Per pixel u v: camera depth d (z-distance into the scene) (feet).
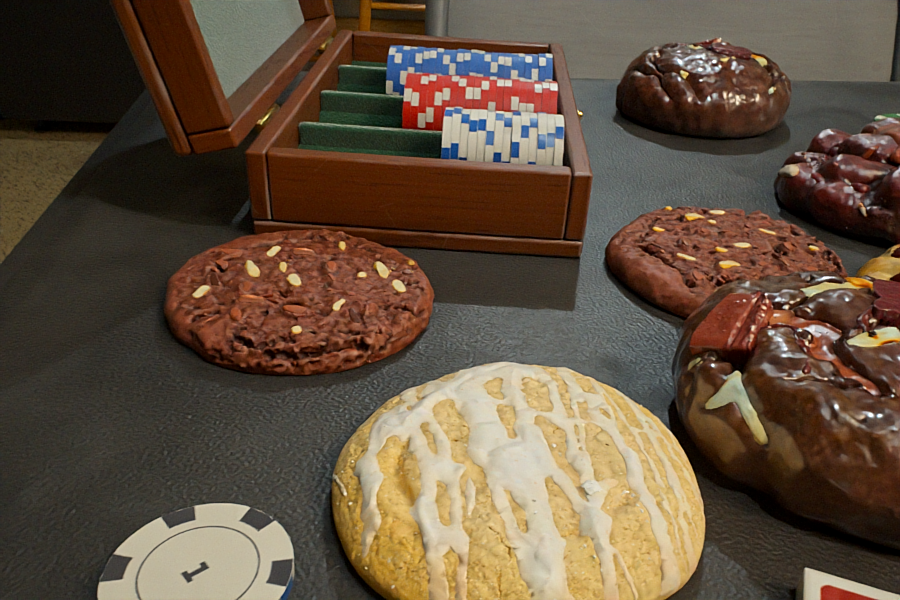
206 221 1.102
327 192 1.027
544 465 0.633
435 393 0.700
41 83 7.480
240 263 0.932
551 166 1.016
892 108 1.720
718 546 0.645
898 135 1.209
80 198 1.149
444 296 0.961
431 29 2.439
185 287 0.889
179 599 0.551
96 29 7.271
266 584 0.565
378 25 9.361
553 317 0.932
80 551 0.611
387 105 1.307
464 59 1.326
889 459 0.615
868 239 1.147
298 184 1.023
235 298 0.868
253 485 0.676
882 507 0.622
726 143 1.487
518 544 0.568
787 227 1.104
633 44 2.527
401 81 1.317
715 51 1.544
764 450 0.667
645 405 0.797
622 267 1.004
